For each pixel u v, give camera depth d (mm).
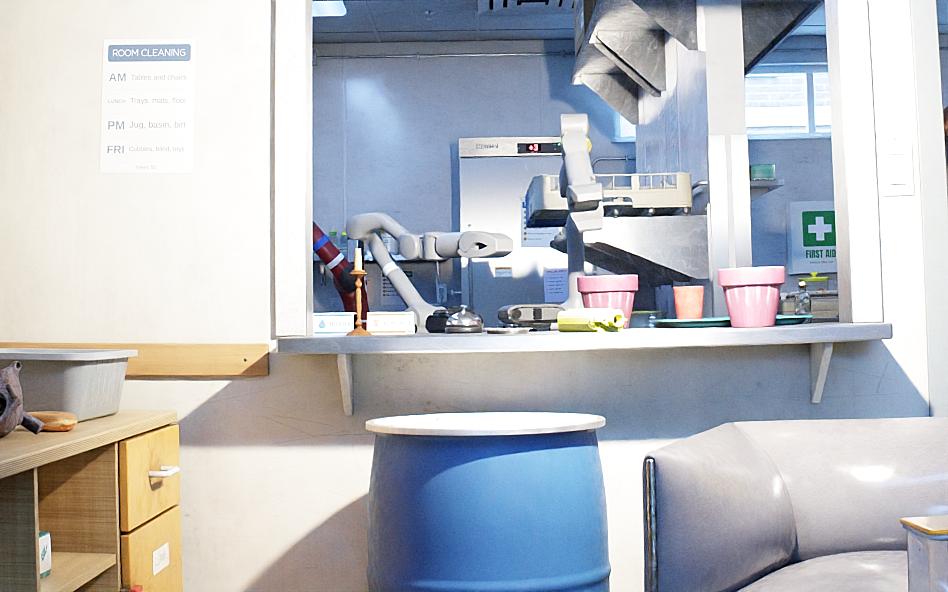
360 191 9560
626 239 4901
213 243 3337
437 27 9283
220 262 3331
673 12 5134
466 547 2715
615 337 3140
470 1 8541
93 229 3331
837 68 3480
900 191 3406
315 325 3538
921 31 3461
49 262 3315
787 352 3345
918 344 3358
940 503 2842
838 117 3477
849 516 2884
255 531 3238
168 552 2998
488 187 8833
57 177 3346
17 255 3314
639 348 3335
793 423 3087
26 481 2174
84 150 3358
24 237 3322
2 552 2155
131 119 3373
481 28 9352
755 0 5081
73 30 3401
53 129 3363
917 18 3466
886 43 3466
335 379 3299
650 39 6052
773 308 3264
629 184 9630
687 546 2518
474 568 2707
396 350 3119
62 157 3354
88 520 2665
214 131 3377
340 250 9228
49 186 3342
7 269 3308
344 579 3229
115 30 3405
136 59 3395
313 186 9554
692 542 2526
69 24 3403
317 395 3292
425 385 3305
